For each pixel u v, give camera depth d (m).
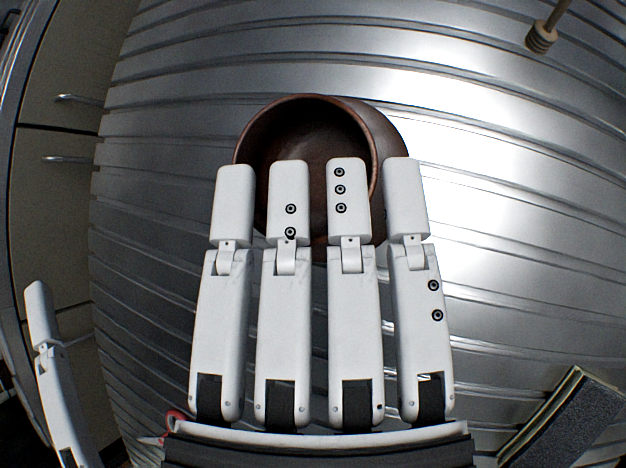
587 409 0.116
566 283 0.146
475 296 0.181
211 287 0.084
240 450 0.051
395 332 0.081
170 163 0.238
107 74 0.347
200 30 0.218
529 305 0.167
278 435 0.055
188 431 0.055
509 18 0.136
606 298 0.132
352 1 0.174
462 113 0.162
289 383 0.225
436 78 0.164
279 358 0.072
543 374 0.154
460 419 0.189
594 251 0.136
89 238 0.298
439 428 0.052
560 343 0.149
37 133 0.259
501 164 0.157
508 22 0.137
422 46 0.164
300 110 0.173
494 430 0.169
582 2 0.100
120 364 0.313
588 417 0.114
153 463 0.335
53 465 0.288
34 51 0.196
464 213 0.169
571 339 0.145
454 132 0.166
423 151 0.174
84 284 0.402
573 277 0.144
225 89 0.214
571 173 0.139
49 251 0.323
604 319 0.141
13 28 0.172
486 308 0.169
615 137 0.125
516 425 0.169
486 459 0.170
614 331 0.128
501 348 0.176
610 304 0.130
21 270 0.270
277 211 0.093
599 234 0.133
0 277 0.230
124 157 0.261
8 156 0.219
